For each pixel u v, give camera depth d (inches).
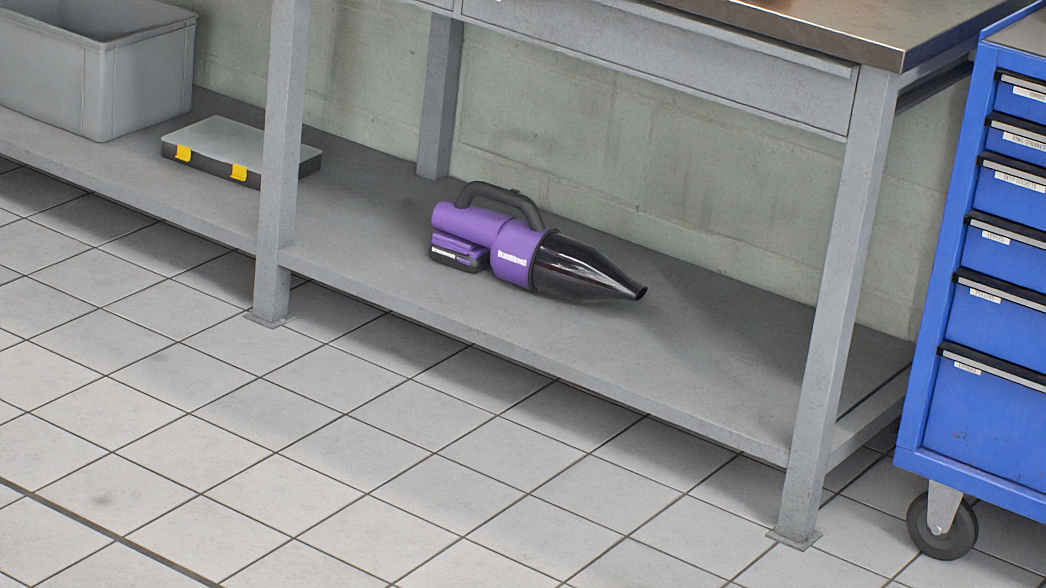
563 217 179.90
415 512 148.66
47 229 182.55
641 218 176.53
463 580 141.82
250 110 193.79
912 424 145.60
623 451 159.18
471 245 167.73
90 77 181.58
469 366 168.52
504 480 153.71
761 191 169.68
